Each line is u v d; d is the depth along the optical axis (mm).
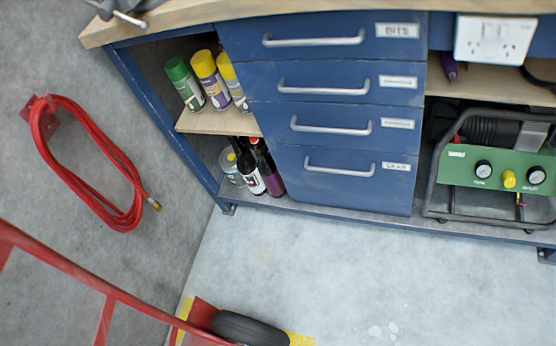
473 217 892
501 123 736
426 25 461
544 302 830
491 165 729
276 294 1136
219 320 887
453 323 898
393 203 920
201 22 558
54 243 705
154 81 1007
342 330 1002
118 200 912
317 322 1041
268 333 852
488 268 947
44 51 632
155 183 1063
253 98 748
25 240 407
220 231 1347
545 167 665
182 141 1046
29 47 597
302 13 525
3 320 584
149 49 965
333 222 1222
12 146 588
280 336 875
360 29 507
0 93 553
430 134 1050
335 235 1192
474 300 911
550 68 552
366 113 670
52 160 595
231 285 1203
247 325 849
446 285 970
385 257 1090
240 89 857
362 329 984
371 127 670
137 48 916
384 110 645
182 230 1221
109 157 782
